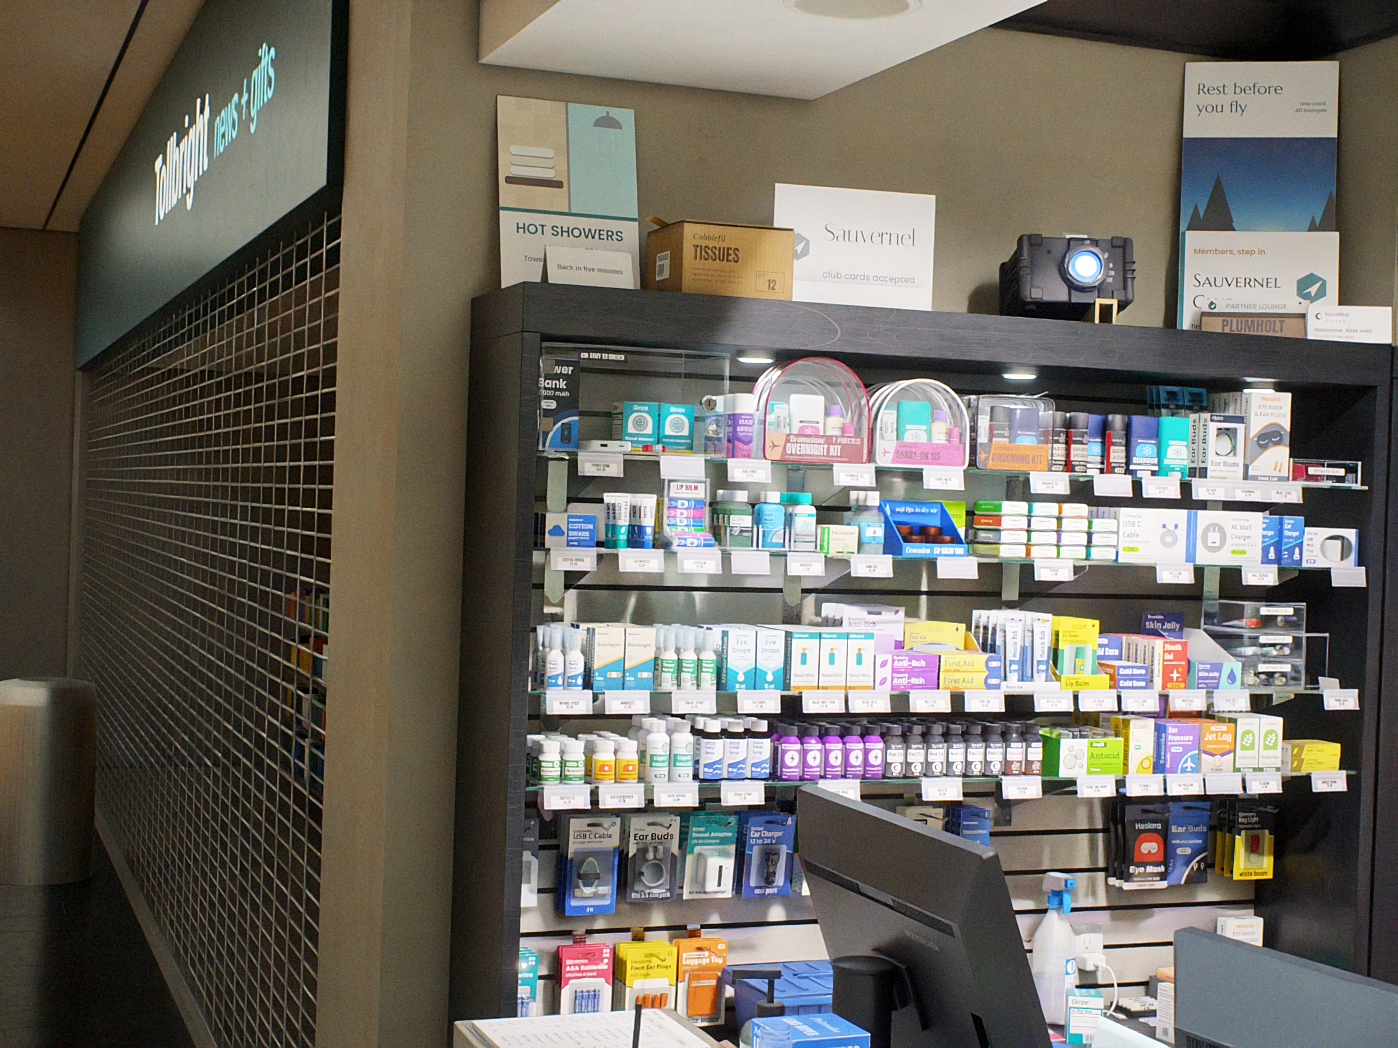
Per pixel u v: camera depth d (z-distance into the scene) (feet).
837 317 11.038
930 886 8.062
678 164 11.855
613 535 10.834
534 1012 11.331
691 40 10.675
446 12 11.343
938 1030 8.360
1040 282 11.802
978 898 7.756
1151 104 12.985
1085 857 12.859
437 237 11.358
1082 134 12.811
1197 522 12.001
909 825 8.331
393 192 11.579
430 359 11.362
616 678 10.739
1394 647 12.421
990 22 10.056
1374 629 12.364
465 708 11.300
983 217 12.576
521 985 11.288
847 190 11.645
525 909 11.555
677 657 10.999
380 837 11.435
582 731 11.649
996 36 12.576
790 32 10.416
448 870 11.474
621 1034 9.093
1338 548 12.388
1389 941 12.465
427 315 11.349
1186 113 13.015
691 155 11.882
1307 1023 5.892
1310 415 12.914
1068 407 12.731
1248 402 12.140
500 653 10.638
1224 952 6.250
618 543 10.743
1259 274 12.769
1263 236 12.811
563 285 10.483
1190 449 12.193
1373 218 12.550
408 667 11.362
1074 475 11.628
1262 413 12.140
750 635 11.008
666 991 11.601
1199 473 12.092
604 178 11.592
